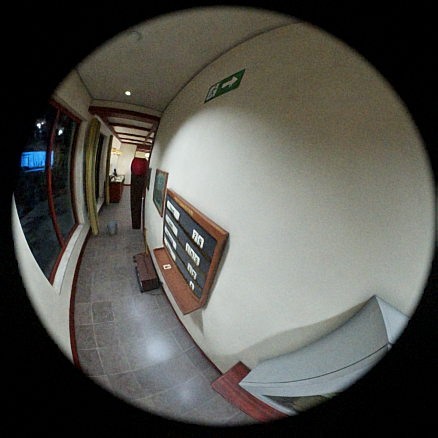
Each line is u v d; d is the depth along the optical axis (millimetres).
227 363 461
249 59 256
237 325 391
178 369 504
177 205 699
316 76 124
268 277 303
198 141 555
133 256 1799
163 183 990
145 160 2157
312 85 147
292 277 252
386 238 93
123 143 4810
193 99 642
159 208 1103
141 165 2093
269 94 250
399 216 69
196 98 607
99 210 2530
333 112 141
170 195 772
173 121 950
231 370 304
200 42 248
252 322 335
